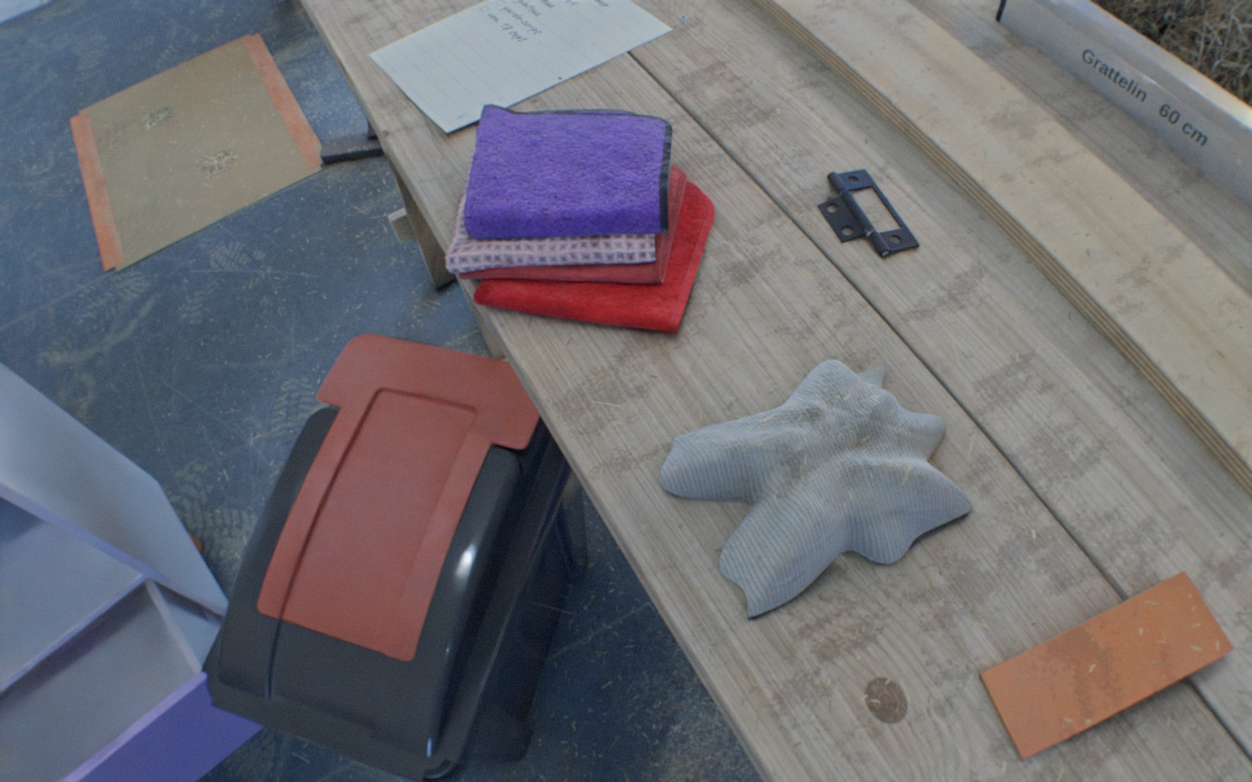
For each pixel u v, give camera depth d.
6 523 0.885
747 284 0.483
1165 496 0.401
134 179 1.705
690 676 1.112
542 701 1.103
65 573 0.850
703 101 0.571
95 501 0.827
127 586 0.841
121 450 1.340
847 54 0.568
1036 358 0.448
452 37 0.629
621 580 1.188
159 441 1.346
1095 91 0.569
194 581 0.961
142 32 2.035
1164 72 0.510
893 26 0.585
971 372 0.445
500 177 0.481
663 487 0.415
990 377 0.443
